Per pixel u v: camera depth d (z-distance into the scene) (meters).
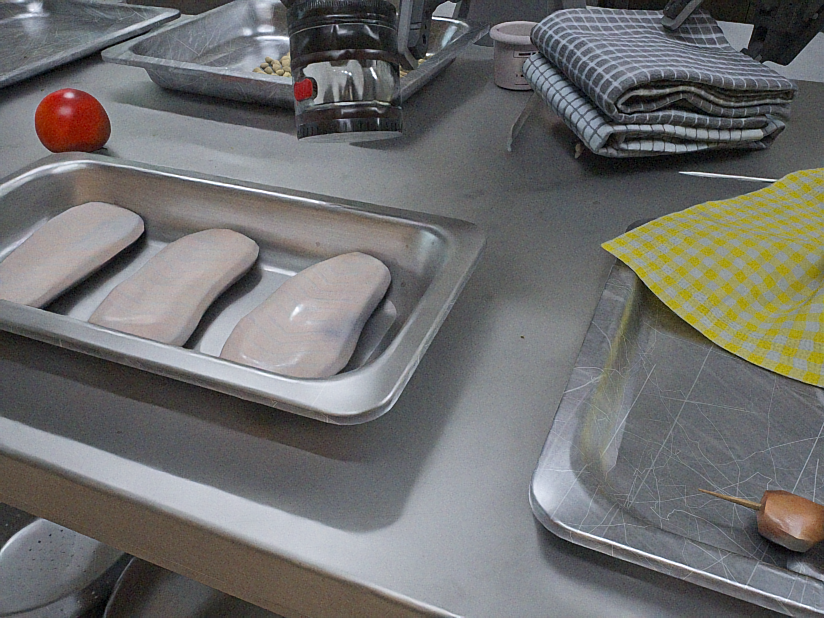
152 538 0.321
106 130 0.594
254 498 0.309
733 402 0.353
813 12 0.615
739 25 1.263
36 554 1.030
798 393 0.358
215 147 0.615
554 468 0.296
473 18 1.170
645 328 0.401
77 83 0.754
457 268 0.383
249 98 0.684
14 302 0.362
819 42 1.175
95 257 0.443
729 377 0.368
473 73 0.768
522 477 0.317
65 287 0.422
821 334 0.375
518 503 0.306
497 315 0.415
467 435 0.338
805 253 0.428
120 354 0.328
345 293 0.398
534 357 0.384
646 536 0.268
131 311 0.385
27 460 0.330
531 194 0.538
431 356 0.385
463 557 0.284
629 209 0.517
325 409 0.297
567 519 0.275
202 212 0.474
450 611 0.266
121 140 0.629
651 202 0.526
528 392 0.362
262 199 0.457
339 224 0.442
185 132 0.643
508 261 0.462
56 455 0.330
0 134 0.643
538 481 0.291
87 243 0.449
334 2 0.385
